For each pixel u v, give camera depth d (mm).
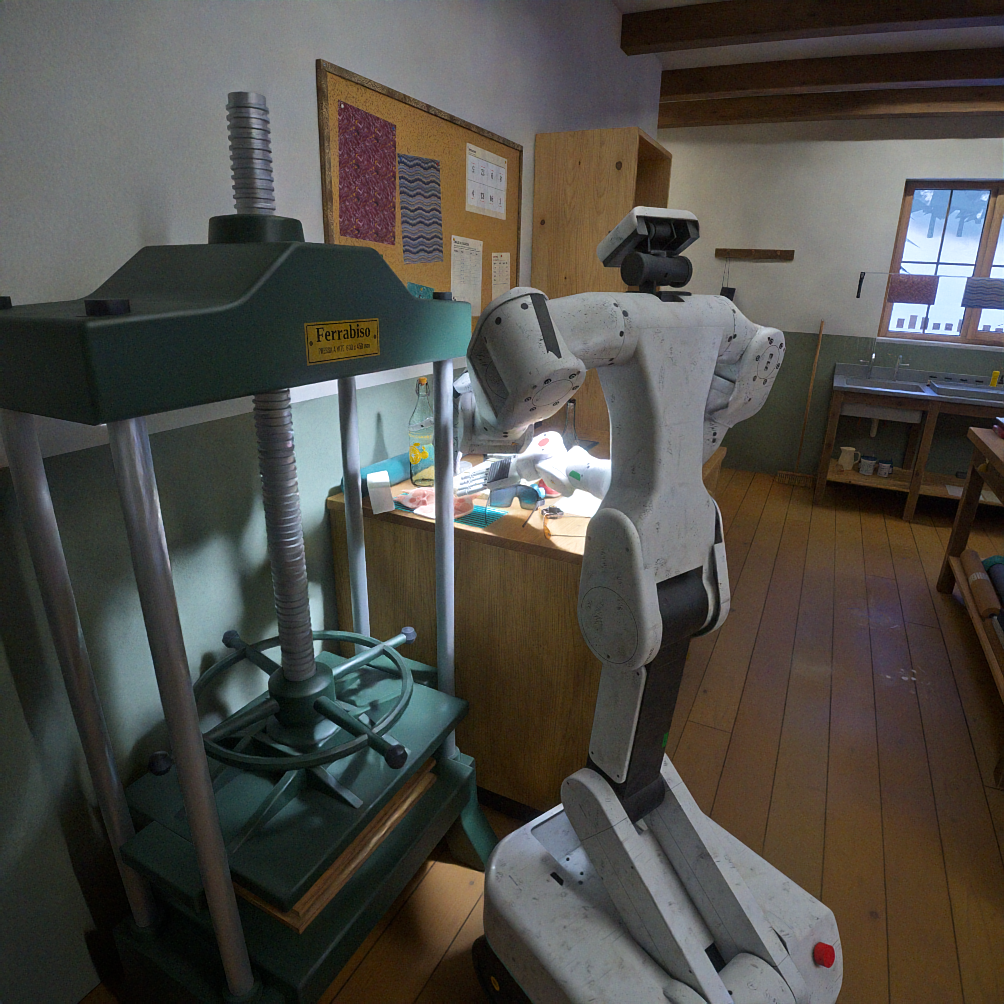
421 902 1568
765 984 1030
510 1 2132
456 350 1267
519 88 2295
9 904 1127
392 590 1753
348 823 1136
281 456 1090
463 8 1903
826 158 4472
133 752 1332
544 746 1672
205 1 1168
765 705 2362
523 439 1085
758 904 1173
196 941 1158
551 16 2412
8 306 790
